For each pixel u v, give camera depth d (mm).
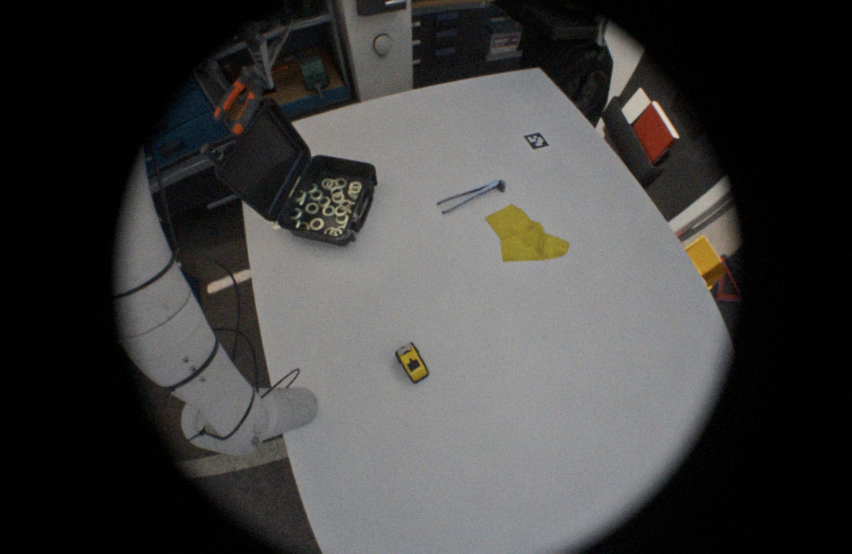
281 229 801
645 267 777
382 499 564
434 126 959
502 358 681
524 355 684
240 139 584
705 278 1682
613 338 701
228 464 1270
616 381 661
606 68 1545
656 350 689
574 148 940
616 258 786
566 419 630
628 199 866
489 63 1516
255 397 367
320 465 586
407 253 779
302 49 1388
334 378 657
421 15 1151
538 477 583
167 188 1226
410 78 1208
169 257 226
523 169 896
